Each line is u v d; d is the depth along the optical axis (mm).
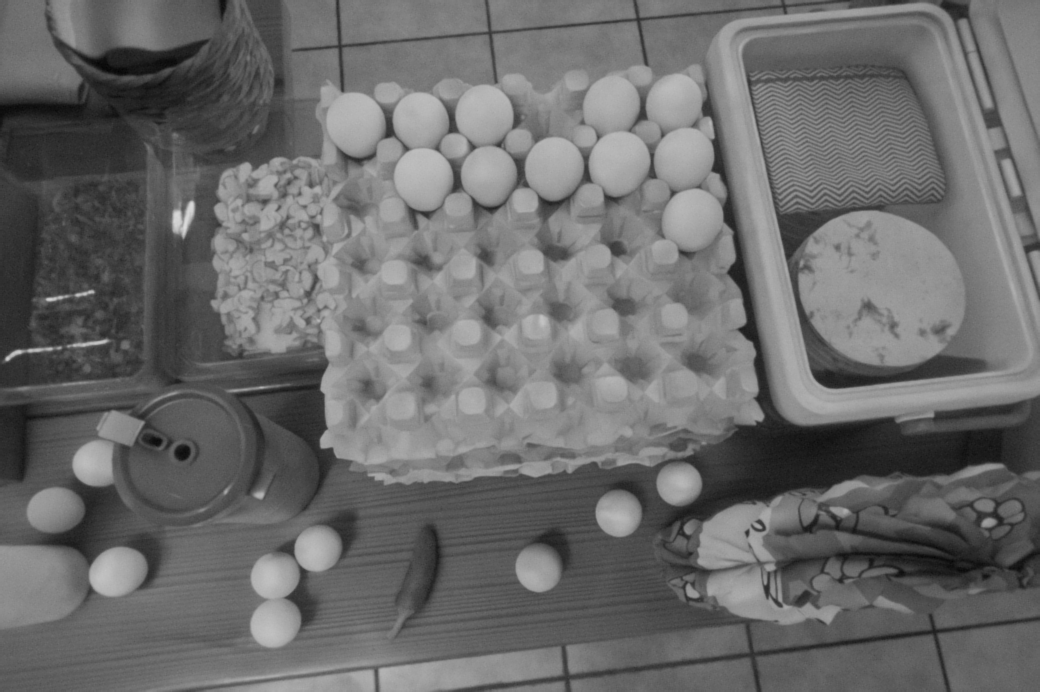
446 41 1960
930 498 434
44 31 928
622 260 550
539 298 541
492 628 693
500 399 518
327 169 547
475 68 1939
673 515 721
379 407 515
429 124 536
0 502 717
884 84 614
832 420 522
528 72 1938
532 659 1569
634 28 1977
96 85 796
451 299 539
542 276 526
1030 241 566
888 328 548
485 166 522
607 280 535
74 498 685
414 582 677
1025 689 1564
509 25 1975
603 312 513
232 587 699
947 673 1570
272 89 931
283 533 713
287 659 684
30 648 684
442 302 552
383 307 547
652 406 525
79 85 920
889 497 473
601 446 564
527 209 532
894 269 561
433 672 1560
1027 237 556
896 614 1600
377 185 567
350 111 526
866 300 555
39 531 711
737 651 1577
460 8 1987
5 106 923
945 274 560
